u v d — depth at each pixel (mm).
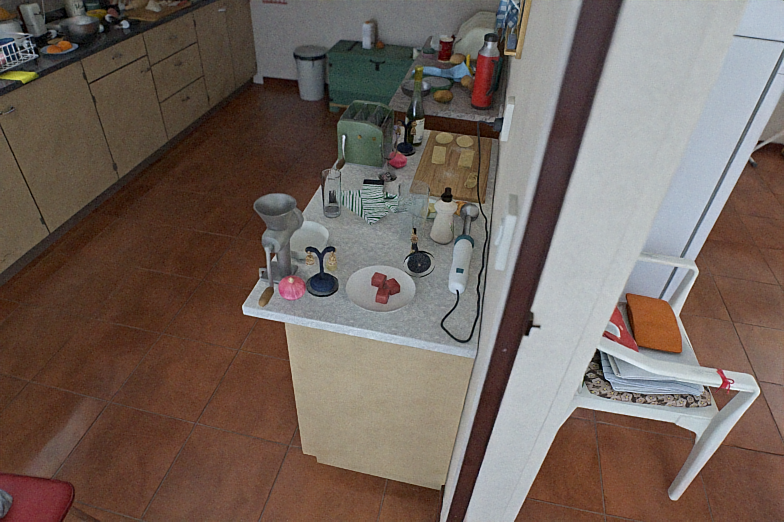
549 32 751
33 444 1763
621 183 670
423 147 1986
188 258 2631
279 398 1977
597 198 691
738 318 2449
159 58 3198
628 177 663
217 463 1751
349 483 1718
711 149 1646
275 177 3328
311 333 1301
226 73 4062
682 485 1646
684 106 592
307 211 1593
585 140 645
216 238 2778
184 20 3382
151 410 1904
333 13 4166
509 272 804
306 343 1331
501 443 1102
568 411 1576
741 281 2682
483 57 2022
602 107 614
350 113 1849
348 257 1419
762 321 2439
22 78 2208
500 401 987
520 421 1039
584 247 745
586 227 723
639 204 683
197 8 3447
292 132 3883
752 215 3234
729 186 1709
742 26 1408
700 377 1312
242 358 2125
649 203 679
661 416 1519
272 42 4432
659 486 1748
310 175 3368
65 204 2643
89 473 1693
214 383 2018
